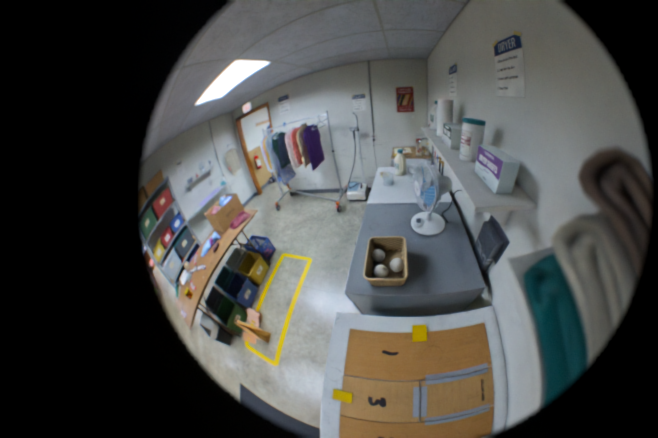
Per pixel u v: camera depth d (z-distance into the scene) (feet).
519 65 1.053
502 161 1.284
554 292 0.350
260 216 8.606
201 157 4.799
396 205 3.824
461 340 1.490
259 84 4.785
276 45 2.163
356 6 1.573
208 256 2.638
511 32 0.846
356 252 2.689
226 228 3.858
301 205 9.602
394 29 2.966
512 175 1.339
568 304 0.220
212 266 2.400
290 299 4.383
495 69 1.563
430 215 3.060
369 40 3.712
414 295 2.001
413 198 4.043
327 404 0.588
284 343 2.845
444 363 1.234
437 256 2.551
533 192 1.343
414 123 8.213
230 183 8.017
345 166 9.728
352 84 7.024
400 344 1.549
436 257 2.536
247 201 10.001
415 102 7.565
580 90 0.415
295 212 8.969
